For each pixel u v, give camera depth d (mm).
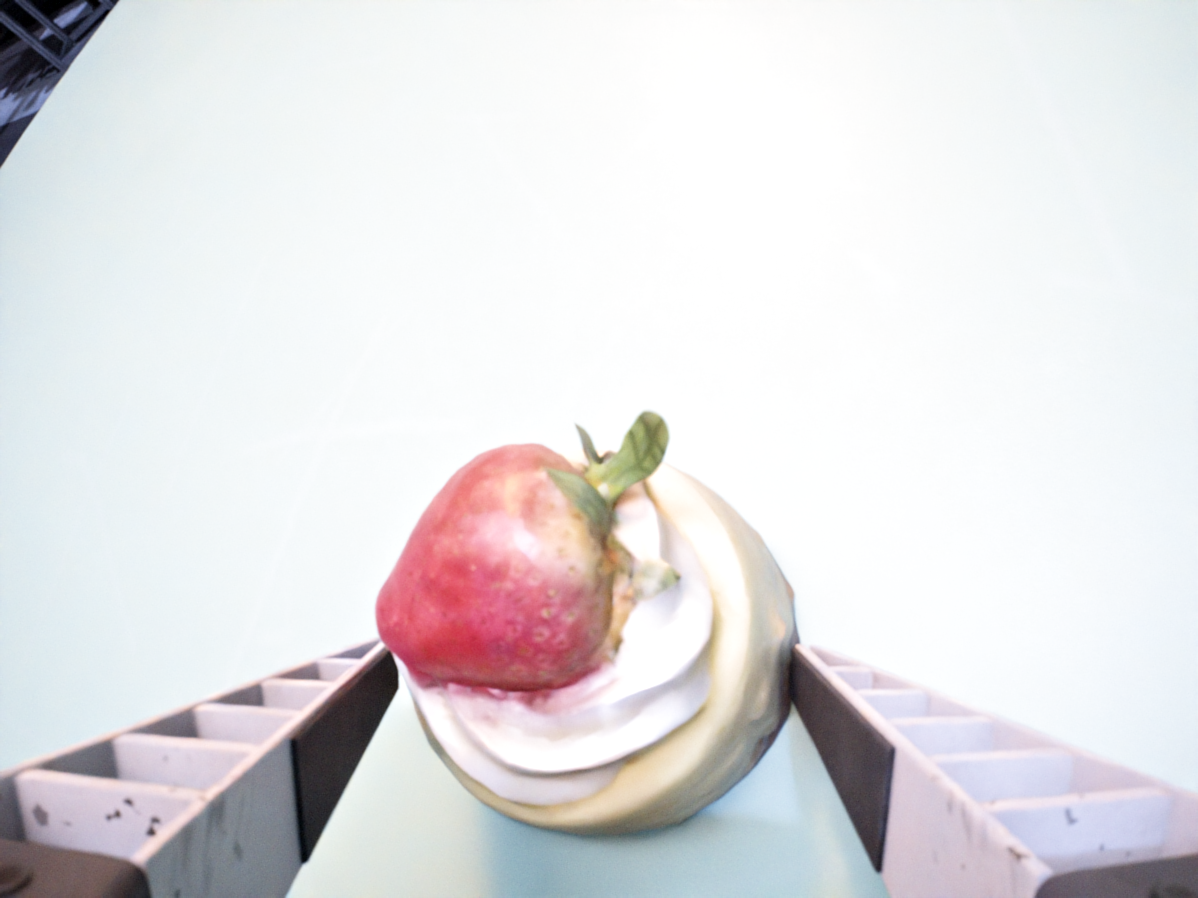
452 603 116
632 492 133
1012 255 166
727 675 121
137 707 228
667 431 111
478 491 118
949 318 167
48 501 303
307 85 352
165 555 251
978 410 156
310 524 226
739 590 126
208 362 287
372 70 328
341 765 109
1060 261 161
